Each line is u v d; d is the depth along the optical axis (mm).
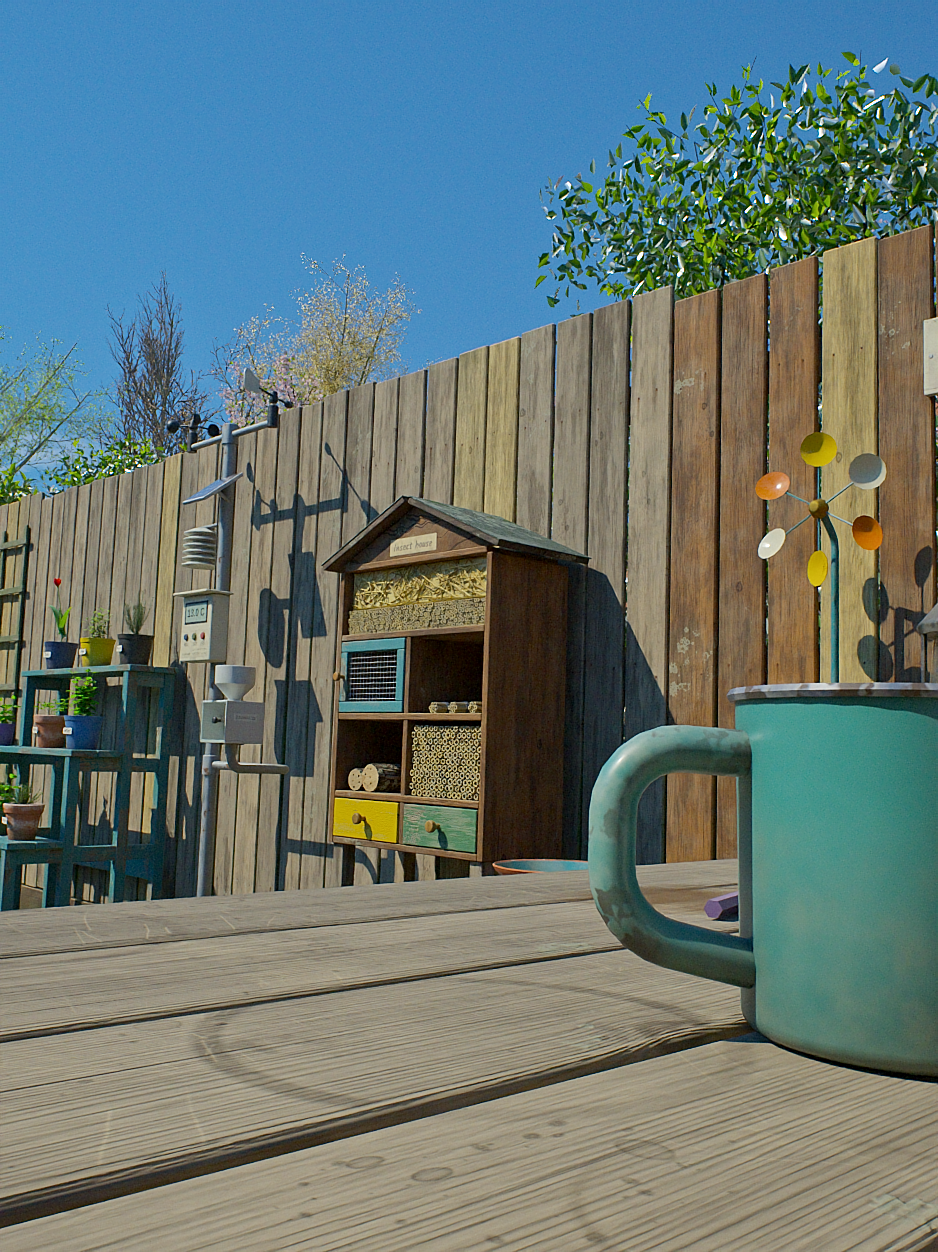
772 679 2410
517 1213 157
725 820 2458
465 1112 200
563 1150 183
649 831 2597
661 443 2682
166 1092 206
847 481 2331
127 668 3993
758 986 256
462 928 407
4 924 382
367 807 2816
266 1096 206
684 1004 294
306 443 3736
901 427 2257
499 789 2567
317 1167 172
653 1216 158
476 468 3134
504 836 2570
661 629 2629
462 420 3195
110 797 4462
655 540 2667
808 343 2428
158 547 4381
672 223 3830
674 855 2541
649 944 257
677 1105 209
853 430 2333
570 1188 167
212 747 3601
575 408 2892
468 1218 155
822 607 2343
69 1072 216
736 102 3586
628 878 259
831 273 2405
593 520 2810
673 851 2544
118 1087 208
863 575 2286
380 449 3452
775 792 253
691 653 2562
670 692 2593
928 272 2248
